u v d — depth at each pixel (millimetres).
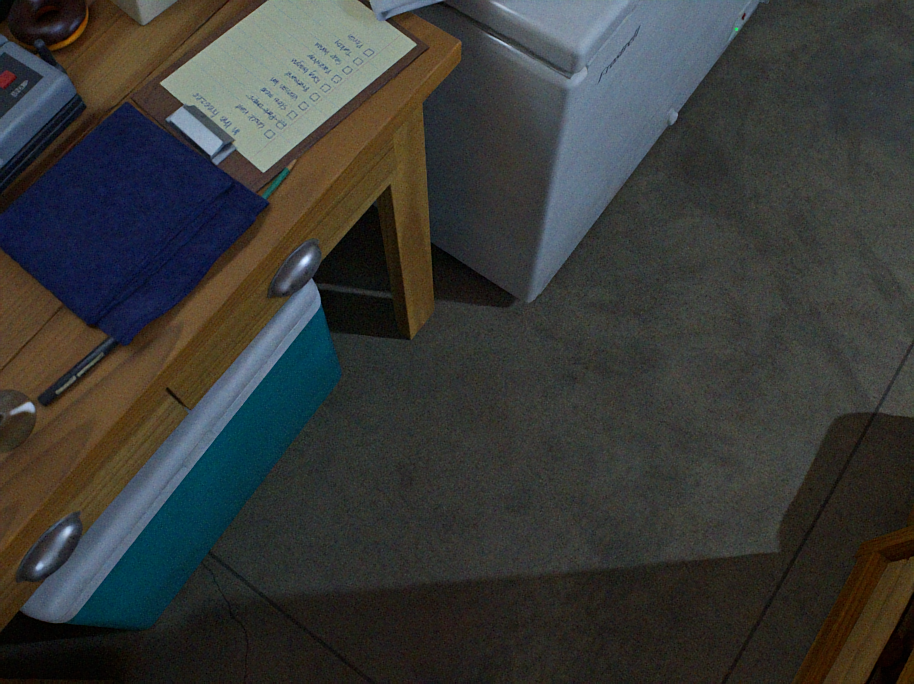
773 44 2199
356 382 1845
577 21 1127
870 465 1783
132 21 1124
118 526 1280
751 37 2207
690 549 1716
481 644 1647
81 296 955
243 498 1713
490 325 1897
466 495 1755
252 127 1056
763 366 1865
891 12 2245
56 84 999
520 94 1263
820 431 1810
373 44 1105
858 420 1820
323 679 1621
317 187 1029
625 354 1873
